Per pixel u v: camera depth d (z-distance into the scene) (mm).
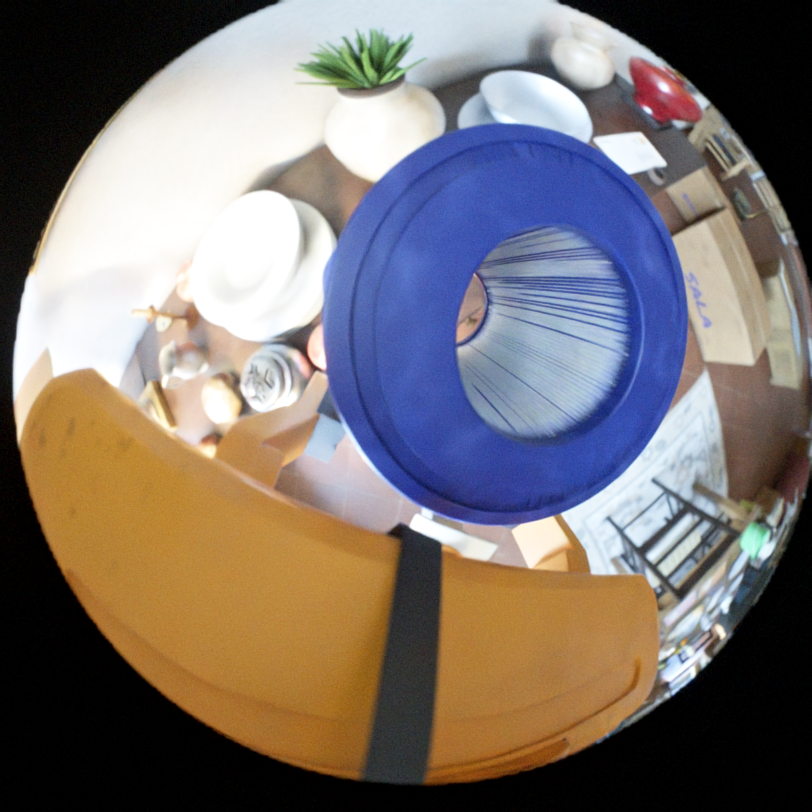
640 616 57
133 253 378
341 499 1599
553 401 95
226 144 345
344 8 131
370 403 64
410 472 70
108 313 423
